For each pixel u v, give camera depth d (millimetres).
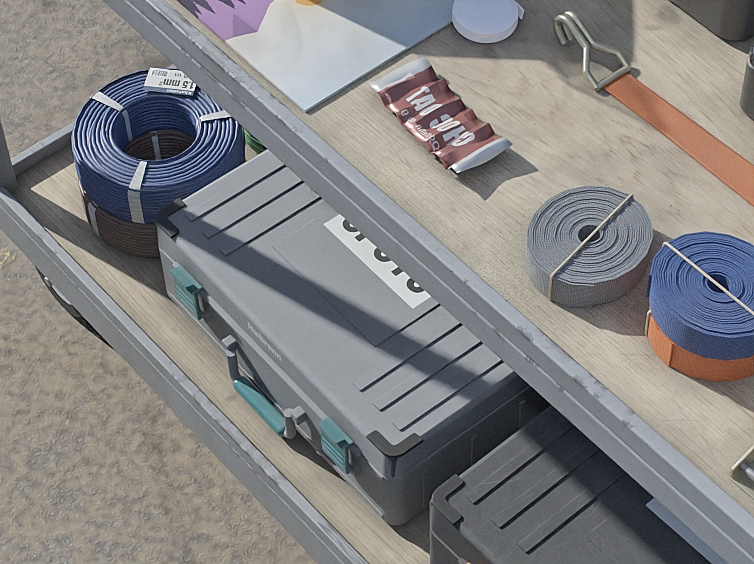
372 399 1821
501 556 1687
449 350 1853
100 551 2125
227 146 2058
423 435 1794
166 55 1519
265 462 1910
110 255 2108
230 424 1940
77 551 2126
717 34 1472
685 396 1265
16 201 2137
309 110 1438
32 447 2215
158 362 1994
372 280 1910
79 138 2072
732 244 1277
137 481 2182
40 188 2173
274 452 1939
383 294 1899
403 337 1866
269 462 1910
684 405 1260
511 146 1409
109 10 2674
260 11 1502
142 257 2103
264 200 1980
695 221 1360
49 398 2257
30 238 2135
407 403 1817
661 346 1274
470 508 1719
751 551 1187
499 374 1836
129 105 2100
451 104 1428
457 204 1375
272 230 1957
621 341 1295
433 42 1480
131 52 2620
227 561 2113
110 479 2185
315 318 1884
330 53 1471
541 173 1392
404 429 1798
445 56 1470
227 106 1476
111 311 2036
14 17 2670
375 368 1841
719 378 1270
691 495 1211
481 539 1698
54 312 2339
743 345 1238
